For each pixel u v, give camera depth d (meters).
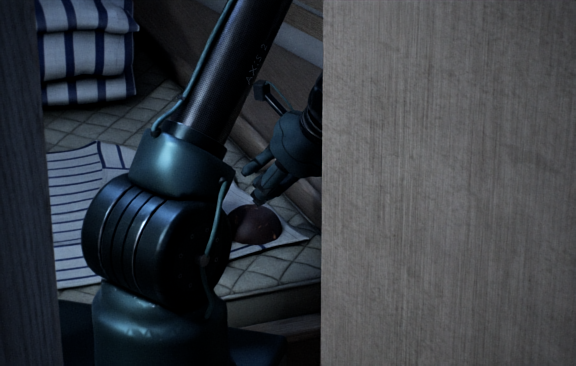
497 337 1.344
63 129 2.614
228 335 1.897
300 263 2.219
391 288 1.438
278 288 2.180
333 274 1.502
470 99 1.282
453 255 1.357
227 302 2.163
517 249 1.292
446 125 1.314
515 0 1.210
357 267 1.469
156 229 1.662
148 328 1.708
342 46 1.389
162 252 1.654
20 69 0.695
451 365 1.404
